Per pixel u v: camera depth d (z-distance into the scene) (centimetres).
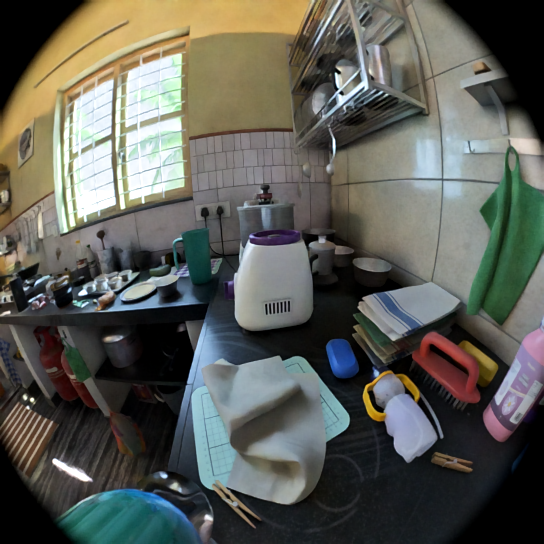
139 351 94.1
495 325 23.5
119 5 41.9
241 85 88.8
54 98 57.7
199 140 96.7
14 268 85.1
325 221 121.4
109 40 55.2
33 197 79.4
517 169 12.6
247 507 14.5
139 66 77.8
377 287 63.6
